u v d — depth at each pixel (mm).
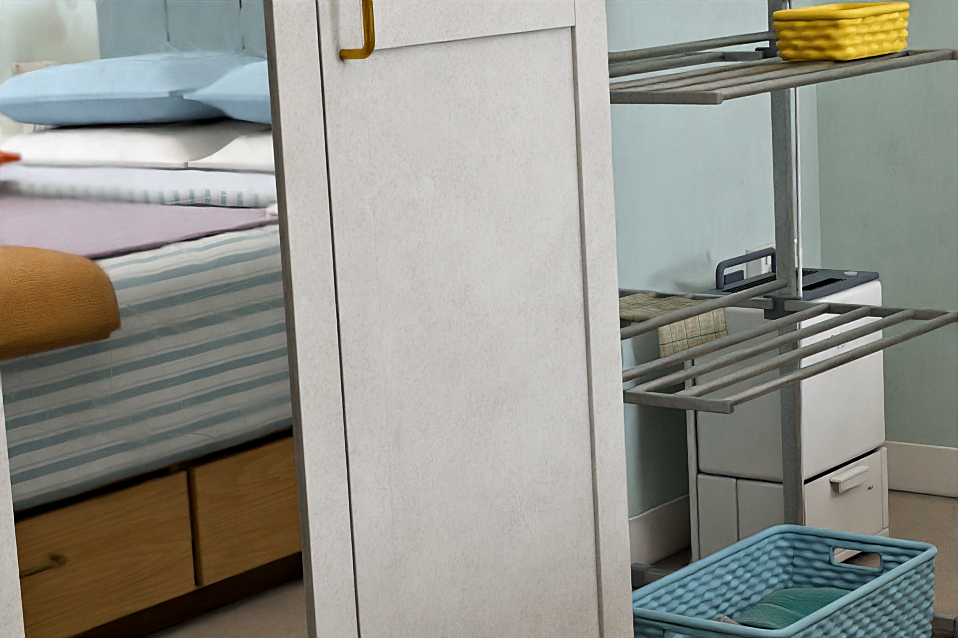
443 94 2395
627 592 2723
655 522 3870
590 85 2595
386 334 2346
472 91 2434
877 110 4160
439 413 2424
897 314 3280
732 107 3999
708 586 3224
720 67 3116
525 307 2535
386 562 2358
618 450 2688
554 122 2556
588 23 2584
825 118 4229
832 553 3332
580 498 2644
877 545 3283
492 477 2506
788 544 3375
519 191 2512
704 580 3213
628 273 3772
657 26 3794
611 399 2670
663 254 3853
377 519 2342
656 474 3880
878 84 4149
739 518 3712
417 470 2400
